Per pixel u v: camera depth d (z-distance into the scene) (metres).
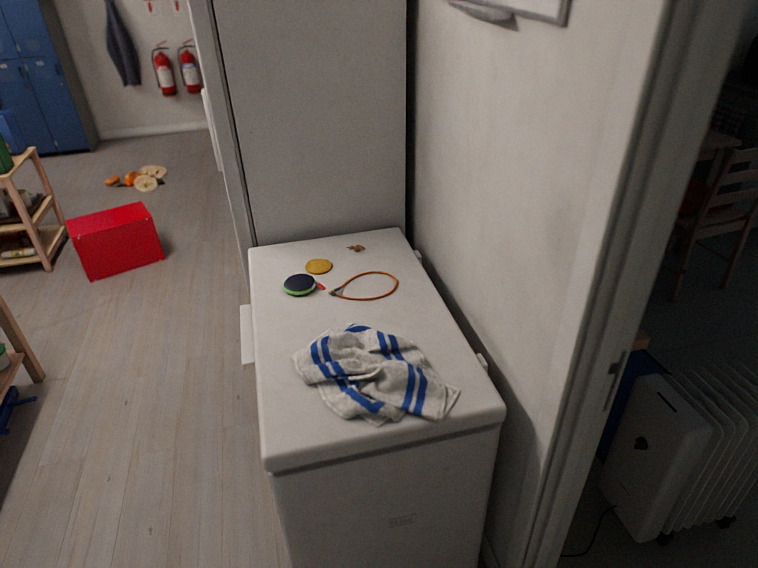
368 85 1.600
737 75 3.238
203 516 1.857
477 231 1.338
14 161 3.100
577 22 0.807
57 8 4.749
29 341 2.713
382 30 1.521
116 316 2.870
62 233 3.546
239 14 1.413
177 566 1.712
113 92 5.237
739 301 2.793
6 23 4.370
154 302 2.969
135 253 3.234
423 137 1.653
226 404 2.300
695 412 1.398
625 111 0.712
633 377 2.347
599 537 1.745
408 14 1.606
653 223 0.789
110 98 5.261
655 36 0.641
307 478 1.112
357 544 1.308
